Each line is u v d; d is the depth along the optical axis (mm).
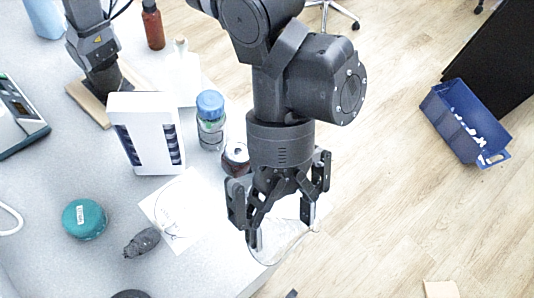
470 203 1764
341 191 1726
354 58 288
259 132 348
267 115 346
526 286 1595
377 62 2153
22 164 691
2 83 703
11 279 595
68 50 646
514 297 1566
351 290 1512
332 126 1899
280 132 340
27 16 869
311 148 366
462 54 1933
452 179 1819
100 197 675
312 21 2266
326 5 2173
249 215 403
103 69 687
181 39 630
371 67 2129
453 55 2249
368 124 1929
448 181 1811
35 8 769
